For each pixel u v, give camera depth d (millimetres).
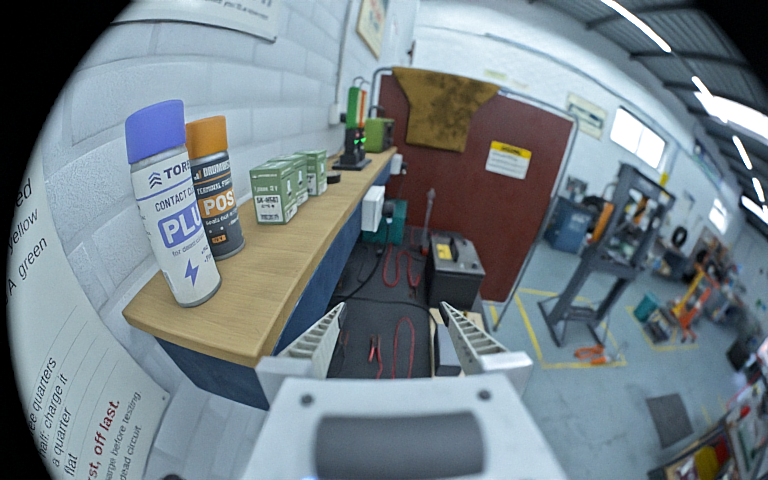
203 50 125
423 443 62
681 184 3028
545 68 2359
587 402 1572
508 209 1391
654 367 1898
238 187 347
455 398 94
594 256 1623
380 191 546
